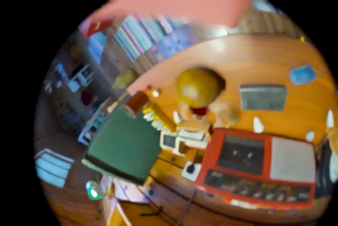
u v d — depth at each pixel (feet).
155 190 1.527
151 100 1.020
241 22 0.736
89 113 7.922
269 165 0.506
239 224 0.697
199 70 0.399
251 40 0.210
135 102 0.855
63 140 3.179
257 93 0.400
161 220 1.032
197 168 1.362
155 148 1.892
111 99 7.046
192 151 1.721
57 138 2.358
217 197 1.066
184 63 0.495
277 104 0.367
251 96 0.438
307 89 0.173
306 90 0.184
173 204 1.239
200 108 0.716
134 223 0.649
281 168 0.436
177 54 0.447
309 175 0.236
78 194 1.303
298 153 0.392
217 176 0.648
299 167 0.338
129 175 1.407
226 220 0.809
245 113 0.635
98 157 0.940
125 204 0.938
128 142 1.381
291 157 0.422
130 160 1.428
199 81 0.385
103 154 1.013
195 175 1.306
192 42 1.762
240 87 0.441
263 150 0.596
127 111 0.960
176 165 1.751
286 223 0.319
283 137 0.544
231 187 0.556
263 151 0.592
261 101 0.424
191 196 1.198
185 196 1.270
